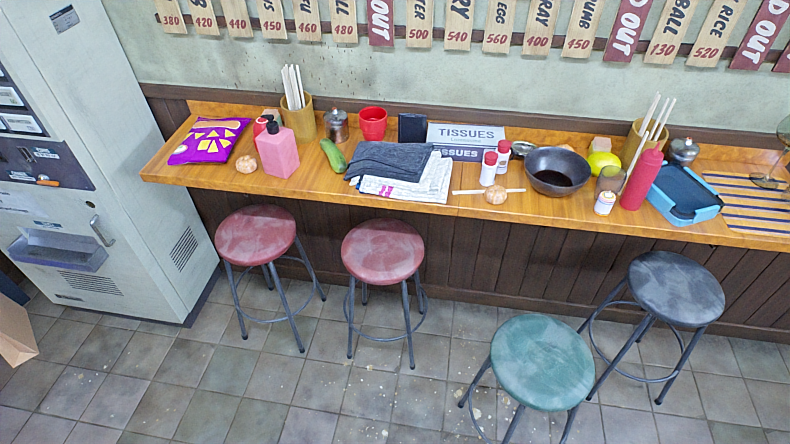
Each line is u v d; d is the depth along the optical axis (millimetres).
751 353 1853
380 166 1214
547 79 1244
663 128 1214
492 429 1654
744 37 1054
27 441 1635
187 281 1878
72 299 1895
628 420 1670
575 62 1197
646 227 1125
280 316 2011
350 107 1398
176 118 1573
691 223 1123
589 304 1929
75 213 1435
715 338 1905
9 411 1714
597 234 1631
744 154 1284
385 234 1550
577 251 1708
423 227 1759
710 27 1051
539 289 1912
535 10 1093
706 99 1206
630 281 1413
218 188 1291
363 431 1655
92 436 1648
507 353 1229
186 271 1862
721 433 1629
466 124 1355
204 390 1773
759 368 1805
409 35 1190
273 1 1187
